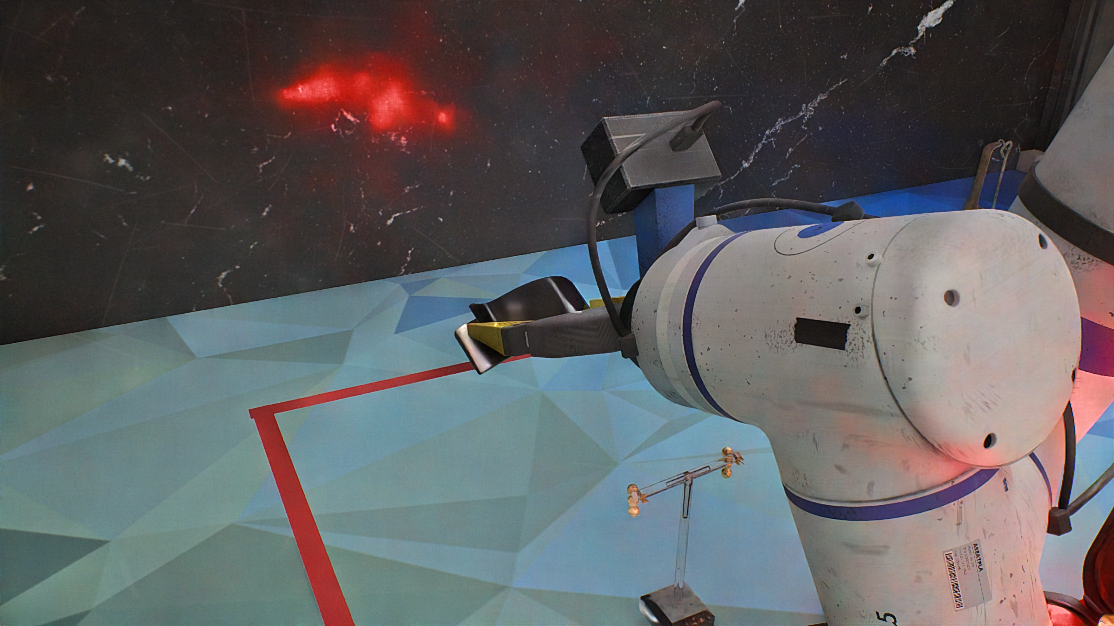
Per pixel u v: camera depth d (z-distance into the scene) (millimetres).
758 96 1336
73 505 748
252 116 1024
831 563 392
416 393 917
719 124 1325
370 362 976
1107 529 553
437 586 666
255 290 1110
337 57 1039
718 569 685
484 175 1186
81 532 717
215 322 1060
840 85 1399
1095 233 410
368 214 1135
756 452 827
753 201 458
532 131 1191
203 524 727
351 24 1031
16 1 880
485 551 701
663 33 1220
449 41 1091
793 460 386
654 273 465
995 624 373
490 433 852
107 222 1001
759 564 691
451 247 1208
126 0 921
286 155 1059
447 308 1102
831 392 346
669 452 826
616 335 508
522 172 1210
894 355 314
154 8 936
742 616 641
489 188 1197
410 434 849
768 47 1308
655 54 1228
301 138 1059
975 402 313
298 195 1085
